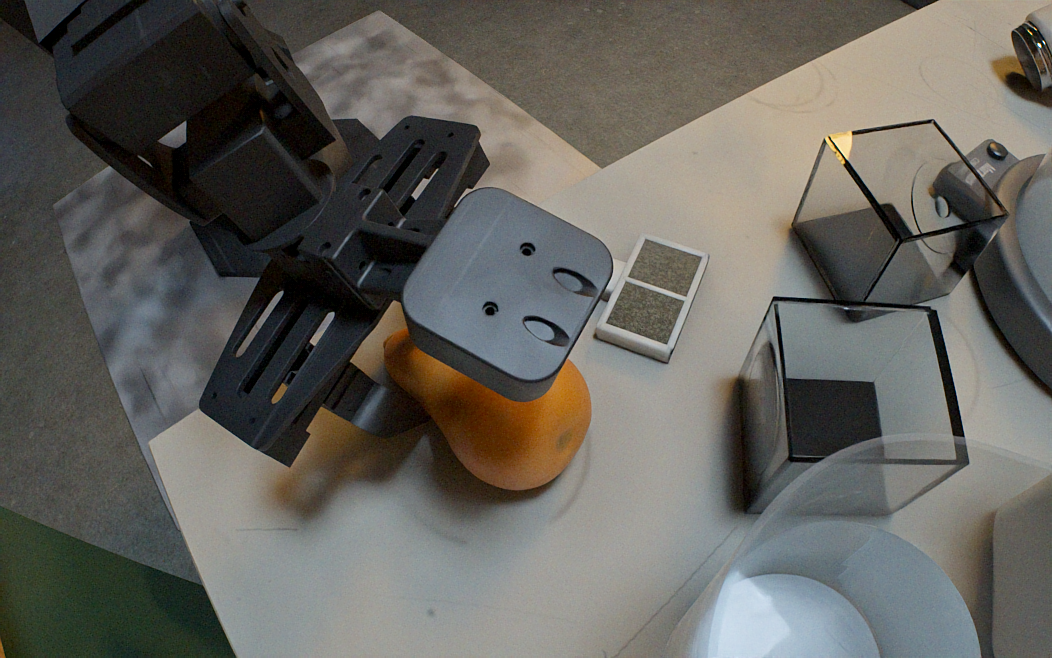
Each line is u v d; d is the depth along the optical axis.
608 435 0.325
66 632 0.339
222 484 0.326
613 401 0.334
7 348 1.390
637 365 0.343
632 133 1.551
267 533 0.311
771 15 1.794
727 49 1.710
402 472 0.323
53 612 0.338
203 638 0.520
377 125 0.648
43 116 1.894
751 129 0.426
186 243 0.591
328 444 0.333
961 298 0.348
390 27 0.743
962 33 0.483
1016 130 0.418
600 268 0.174
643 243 0.368
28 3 0.140
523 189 0.586
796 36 1.735
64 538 0.403
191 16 0.134
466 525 0.308
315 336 0.367
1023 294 0.305
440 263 0.170
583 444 0.324
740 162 0.411
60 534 0.401
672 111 1.584
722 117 0.433
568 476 0.316
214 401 0.223
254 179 0.185
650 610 0.281
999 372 0.322
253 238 0.202
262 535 0.311
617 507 0.307
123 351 0.534
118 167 0.159
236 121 0.182
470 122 0.638
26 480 1.204
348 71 0.703
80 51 0.136
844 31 1.745
